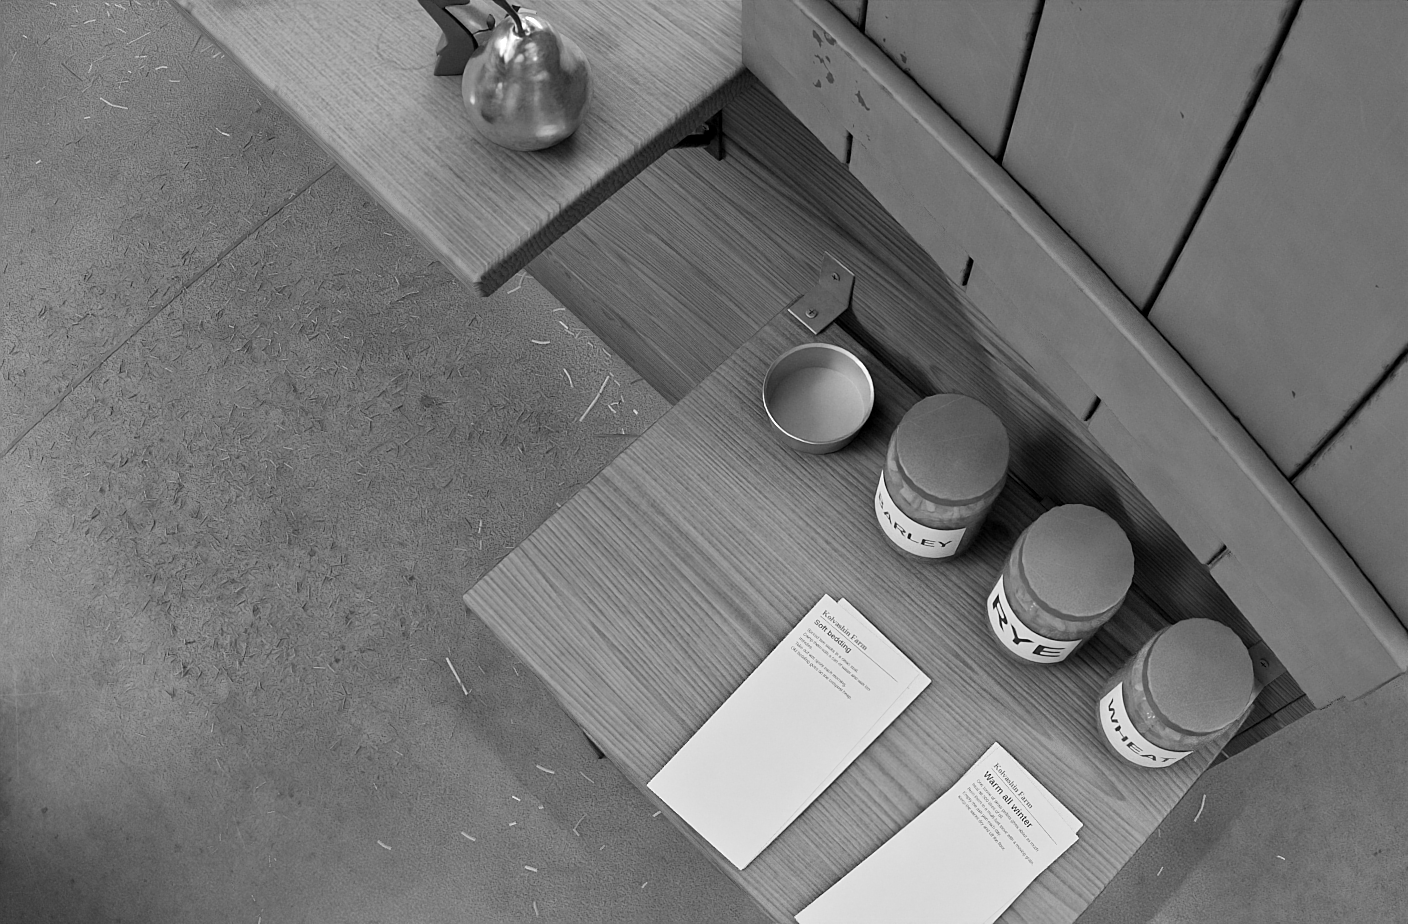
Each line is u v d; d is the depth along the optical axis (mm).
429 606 1755
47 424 1877
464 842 1637
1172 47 498
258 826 1648
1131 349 638
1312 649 637
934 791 1017
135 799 1663
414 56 898
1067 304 668
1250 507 620
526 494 1809
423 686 1714
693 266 1401
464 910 1605
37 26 2199
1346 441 547
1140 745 955
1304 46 428
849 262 1117
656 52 891
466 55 869
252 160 2038
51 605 1768
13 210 2033
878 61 701
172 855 1634
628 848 1630
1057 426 1034
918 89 693
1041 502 1126
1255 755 1638
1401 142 411
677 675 1059
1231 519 643
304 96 890
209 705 1710
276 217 1994
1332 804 1605
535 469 1822
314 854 1634
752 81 904
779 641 1067
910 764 1026
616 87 880
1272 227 511
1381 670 584
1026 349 777
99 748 1690
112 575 1783
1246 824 1604
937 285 1028
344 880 1621
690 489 1117
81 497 1830
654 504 1113
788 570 1088
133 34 2166
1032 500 1104
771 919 1386
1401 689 1658
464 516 1800
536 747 1681
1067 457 1056
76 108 2108
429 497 1812
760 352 1162
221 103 2088
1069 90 582
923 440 975
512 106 802
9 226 2021
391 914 1604
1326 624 611
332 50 905
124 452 1854
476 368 1882
